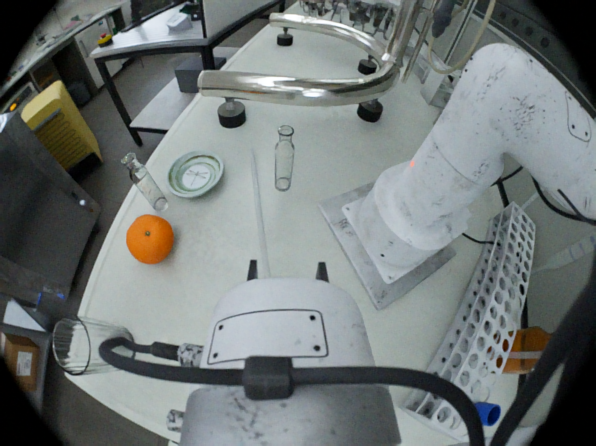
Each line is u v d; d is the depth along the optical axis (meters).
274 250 0.315
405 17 0.323
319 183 0.373
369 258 0.308
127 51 0.798
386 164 0.408
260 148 0.398
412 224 0.243
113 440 0.634
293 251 0.317
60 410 0.610
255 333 0.077
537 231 0.293
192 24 0.879
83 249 1.030
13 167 0.485
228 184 0.358
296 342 0.073
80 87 1.658
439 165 0.177
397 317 0.283
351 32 0.516
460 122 0.139
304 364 0.066
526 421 0.162
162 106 1.436
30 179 0.597
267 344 0.072
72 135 1.062
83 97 1.775
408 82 0.589
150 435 0.712
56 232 0.808
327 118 0.453
